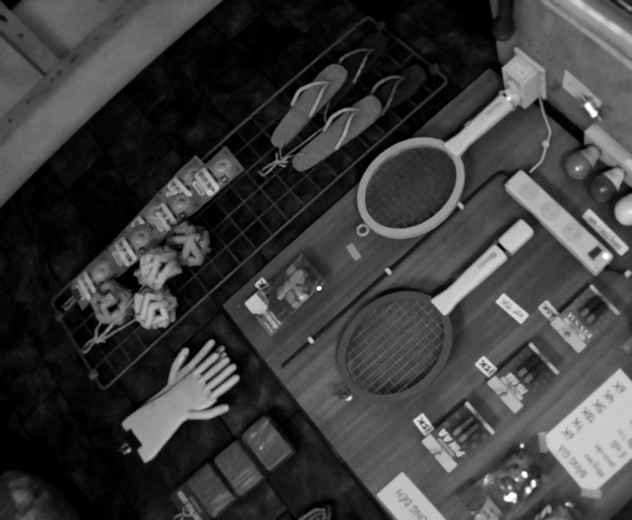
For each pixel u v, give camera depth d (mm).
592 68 1307
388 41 1726
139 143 1910
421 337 1503
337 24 1856
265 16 1935
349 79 1726
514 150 1578
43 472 1675
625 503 1276
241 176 1762
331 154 1731
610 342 1387
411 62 1753
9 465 1708
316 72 1823
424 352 1491
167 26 1944
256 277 1654
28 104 1371
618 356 1373
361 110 1670
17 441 1723
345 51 1819
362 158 1704
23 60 1704
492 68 1688
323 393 1522
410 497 1400
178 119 1899
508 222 1529
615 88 1286
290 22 1904
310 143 1692
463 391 1441
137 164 1888
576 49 1305
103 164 1925
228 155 1755
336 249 1621
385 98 1687
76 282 1770
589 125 1506
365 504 1442
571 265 1460
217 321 1673
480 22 1738
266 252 1694
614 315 1370
